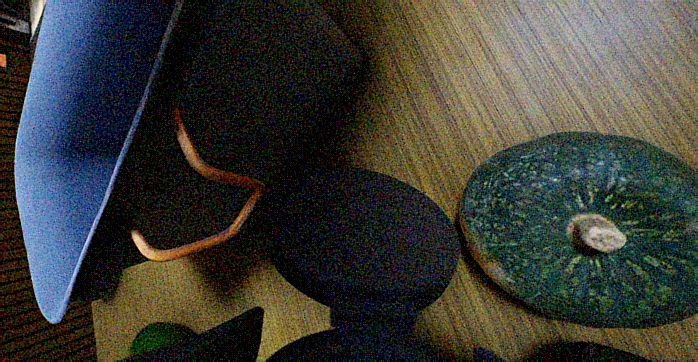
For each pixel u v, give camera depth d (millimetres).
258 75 126
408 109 172
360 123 190
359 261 72
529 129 137
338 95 188
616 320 90
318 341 66
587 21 126
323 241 78
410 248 78
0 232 1682
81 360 1743
